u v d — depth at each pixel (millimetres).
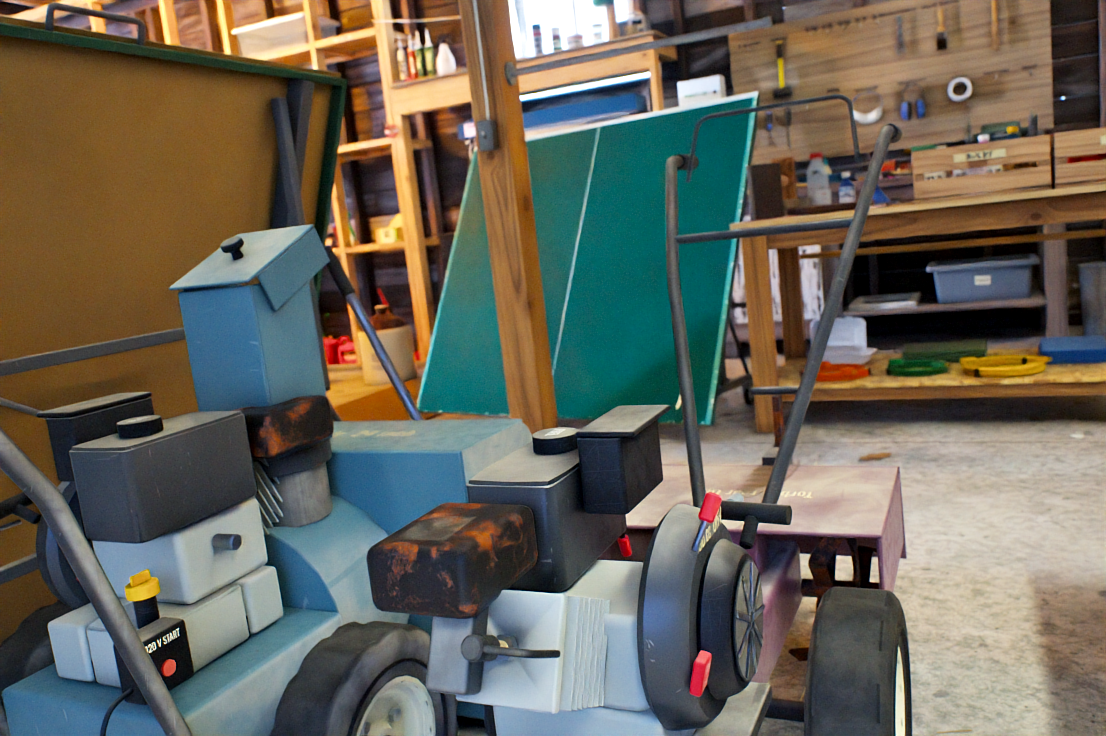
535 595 803
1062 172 2792
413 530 836
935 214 3002
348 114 6643
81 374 1943
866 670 1038
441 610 780
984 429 3054
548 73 5396
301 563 1383
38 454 1906
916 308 4635
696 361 3373
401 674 1230
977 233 5094
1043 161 2817
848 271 1575
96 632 1172
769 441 3216
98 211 1857
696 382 3346
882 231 3080
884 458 2853
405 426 1693
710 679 861
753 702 1037
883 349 4828
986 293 4606
